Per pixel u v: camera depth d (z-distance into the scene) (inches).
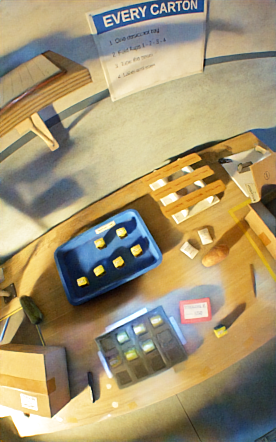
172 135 23.54
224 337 20.72
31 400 18.31
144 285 24.57
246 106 21.62
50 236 29.81
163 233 25.73
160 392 20.69
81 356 23.96
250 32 10.02
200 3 7.18
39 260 29.17
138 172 28.39
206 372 20.12
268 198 20.43
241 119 24.28
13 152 15.96
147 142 23.20
